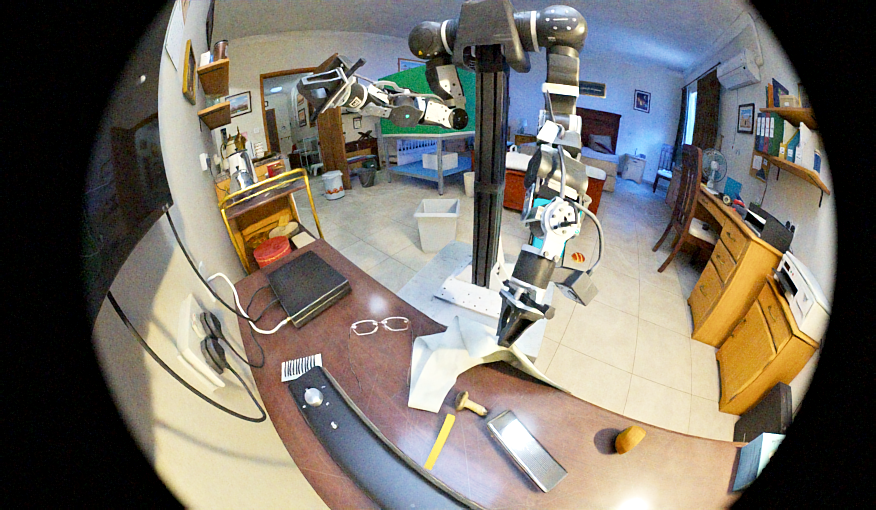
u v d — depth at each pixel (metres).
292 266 0.592
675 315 1.022
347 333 0.456
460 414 0.315
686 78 2.247
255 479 0.089
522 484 0.201
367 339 0.447
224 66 0.548
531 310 0.276
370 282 0.610
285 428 0.241
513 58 0.337
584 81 3.956
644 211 2.553
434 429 0.291
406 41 3.612
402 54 3.760
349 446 0.208
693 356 0.734
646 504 0.093
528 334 0.546
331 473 0.196
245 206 0.632
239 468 0.081
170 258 0.185
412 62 4.029
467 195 2.775
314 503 0.139
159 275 0.133
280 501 0.088
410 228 2.074
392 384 0.361
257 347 0.377
